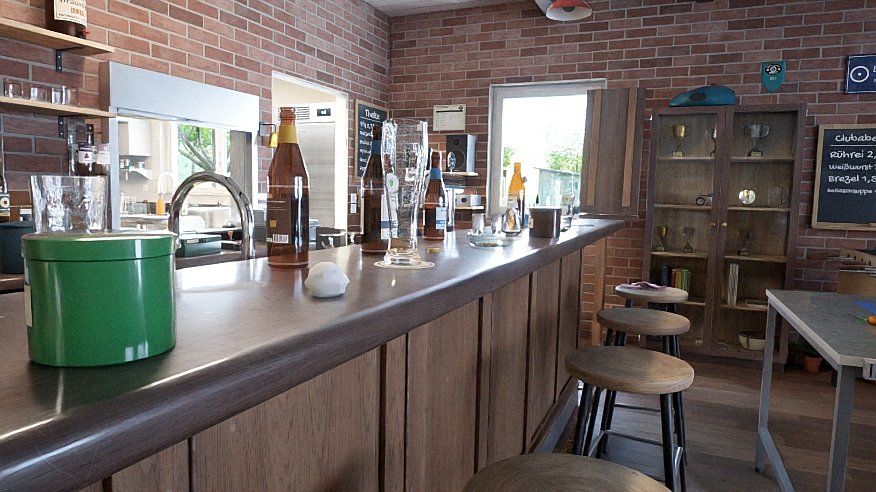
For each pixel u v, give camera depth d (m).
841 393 1.444
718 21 4.281
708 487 2.393
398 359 1.142
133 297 0.398
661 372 1.445
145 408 0.343
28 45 2.450
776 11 4.123
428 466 1.333
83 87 2.692
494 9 4.969
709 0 4.255
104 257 0.383
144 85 2.908
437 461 1.384
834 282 4.109
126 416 0.331
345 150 4.838
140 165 6.729
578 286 3.193
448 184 2.015
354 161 4.927
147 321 0.408
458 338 1.469
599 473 0.908
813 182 4.115
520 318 2.042
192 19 3.257
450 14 5.135
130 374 0.376
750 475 2.503
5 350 0.423
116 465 0.324
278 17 3.934
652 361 1.541
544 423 2.516
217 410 0.395
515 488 0.857
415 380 1.238
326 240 1.854
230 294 0.672
